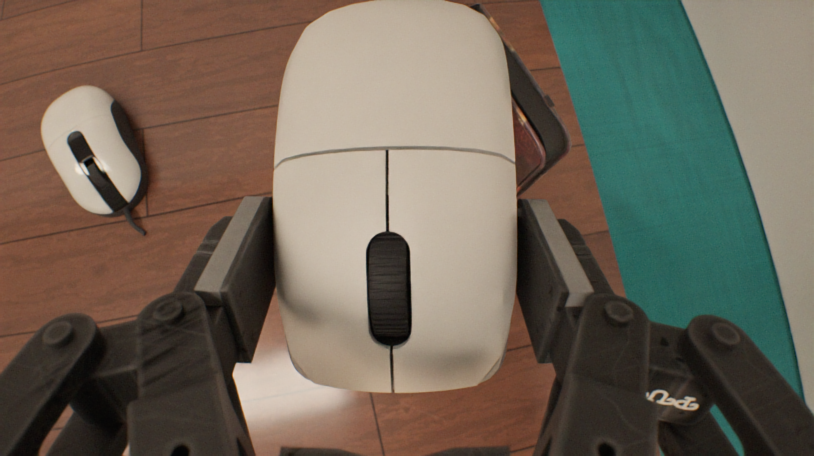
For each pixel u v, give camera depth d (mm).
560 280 82
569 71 364
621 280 329
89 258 298
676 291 333
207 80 333
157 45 336
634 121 360
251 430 286
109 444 69
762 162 341
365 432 292
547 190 338
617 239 337
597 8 381
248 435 75
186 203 312
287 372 295
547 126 182
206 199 314
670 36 382
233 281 81
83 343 64
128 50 333
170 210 310
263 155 325
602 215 338
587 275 90
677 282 334
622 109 361
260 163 323
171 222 309
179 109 326
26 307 286
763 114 331
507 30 365
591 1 382
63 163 277
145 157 317
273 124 330
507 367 309
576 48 369
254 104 332
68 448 68
